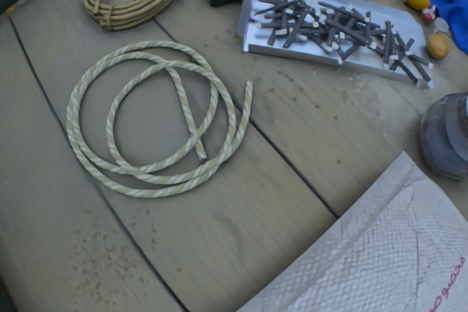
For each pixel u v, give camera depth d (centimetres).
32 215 39.2
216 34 50.1
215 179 41.8
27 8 53.1
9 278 35.9
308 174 42.3
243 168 42.4
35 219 39.1
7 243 37.6
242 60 48.3
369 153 43.6
